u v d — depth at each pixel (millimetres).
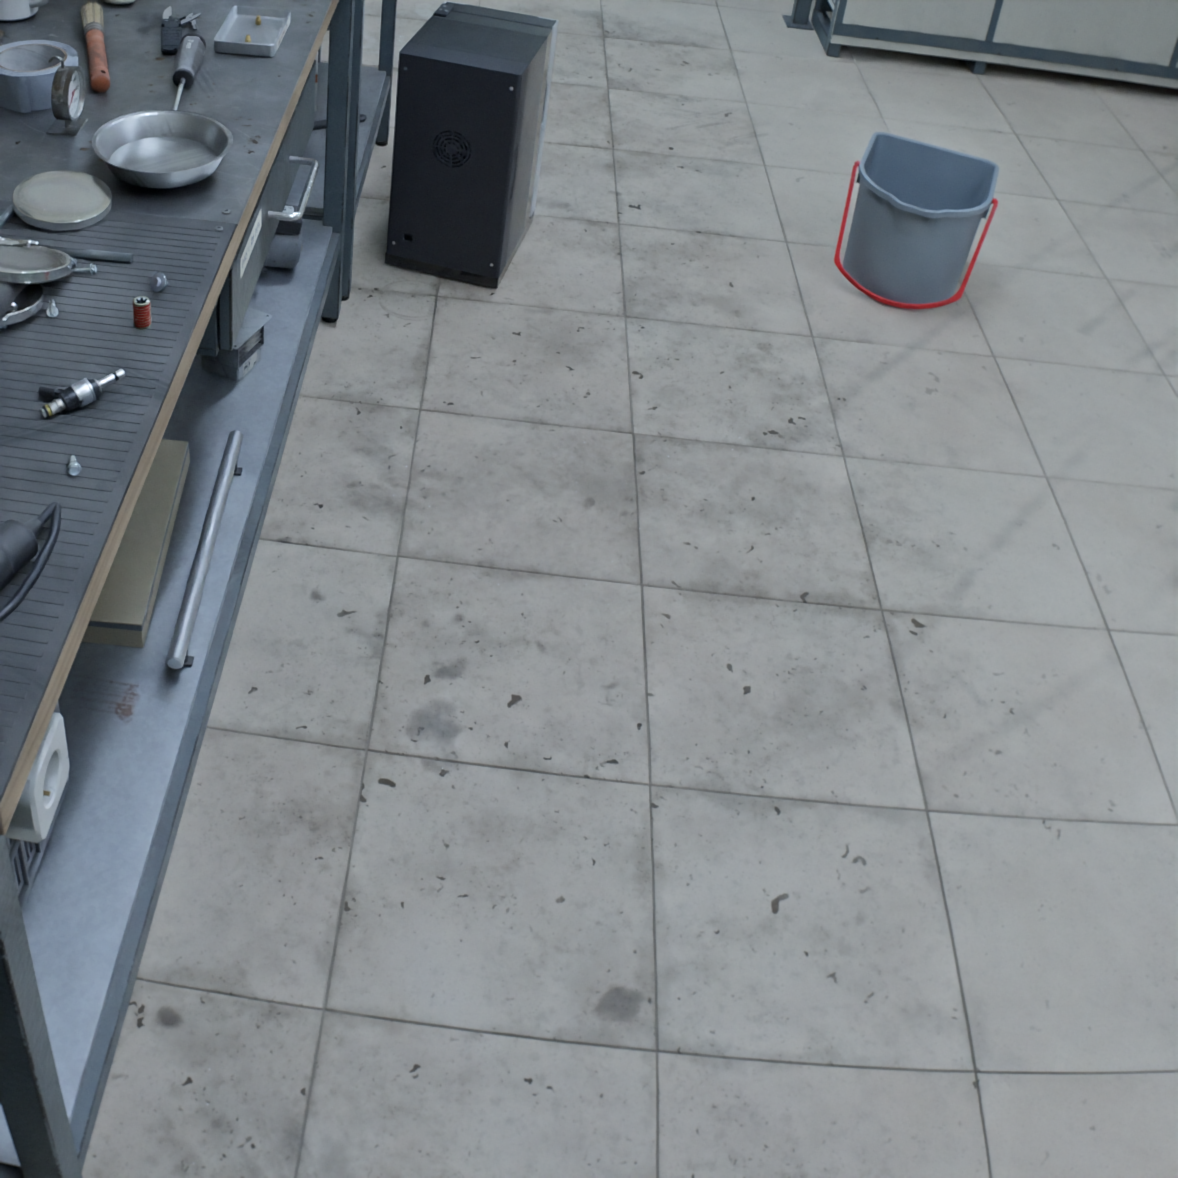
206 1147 1387
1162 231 3248
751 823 1770
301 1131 1408
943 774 1834
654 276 2975
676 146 3535
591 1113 1426
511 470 2400
